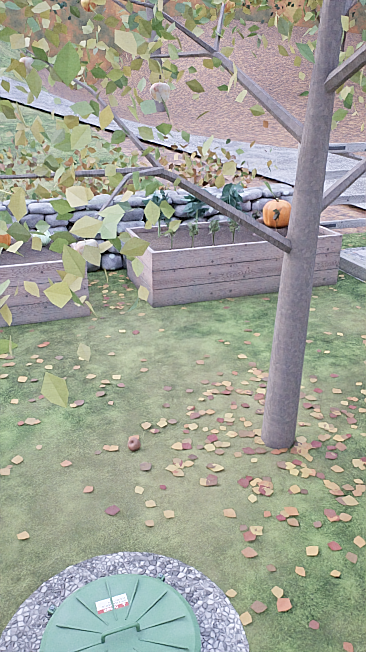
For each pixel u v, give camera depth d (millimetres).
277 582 2096
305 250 2393
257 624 1932
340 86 2186
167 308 4673
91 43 2905
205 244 4910
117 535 2309
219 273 4773
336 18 1998
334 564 2177
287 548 2251
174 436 2965
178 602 1917
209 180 6978
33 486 2588
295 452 2831
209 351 3920
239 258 4784
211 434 2985
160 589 1966
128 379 3538
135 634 1794
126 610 1877
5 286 1749
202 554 2219
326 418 3137
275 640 1876
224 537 2303
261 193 5873
